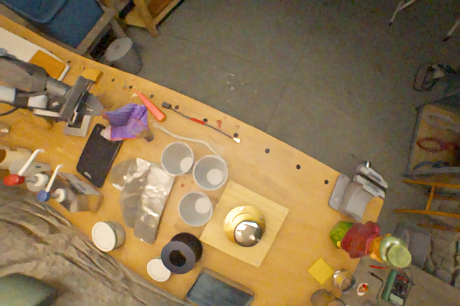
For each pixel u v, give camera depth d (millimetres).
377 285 731
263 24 1805
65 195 489
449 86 1722
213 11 1833
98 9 1193
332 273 630
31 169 676
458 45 1816
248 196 656
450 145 1543
